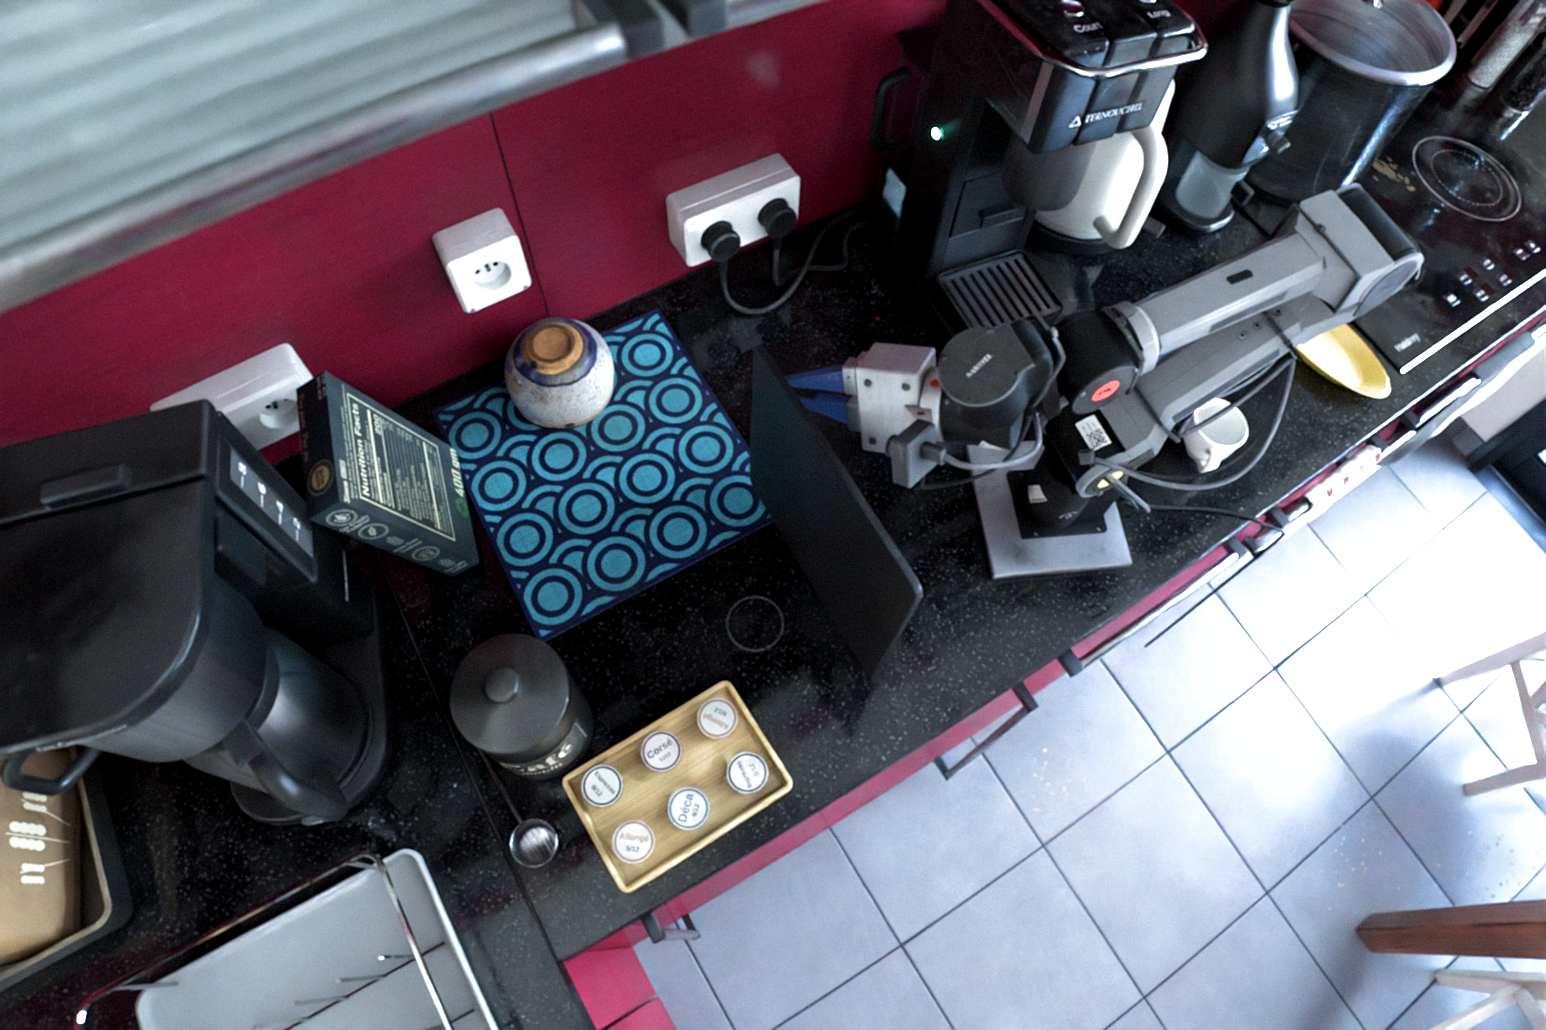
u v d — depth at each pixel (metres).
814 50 0.853
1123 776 1.694
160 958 0.595
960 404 0.588
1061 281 1.067
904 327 1.019
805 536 0.807
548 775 0.753
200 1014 0.654
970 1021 1.479
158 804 0.731
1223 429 0.952
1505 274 1.132
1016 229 0.990
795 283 1.024
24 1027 0.642
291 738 0.629
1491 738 1.759
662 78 0.783
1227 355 0.732
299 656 0.652
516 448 0.914
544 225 0.851
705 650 0.832
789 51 0.837
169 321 0.689
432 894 0.704
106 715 0.447
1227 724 1.751
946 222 0.924
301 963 0.679
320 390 0.722
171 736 0.504
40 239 0.228
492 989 0.686
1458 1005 1.511
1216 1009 1.500
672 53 0.766
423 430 0.851
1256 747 1.731
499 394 0.943
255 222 0.667
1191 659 1.813
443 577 0.849
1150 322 0.622
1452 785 1.708
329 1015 0.663
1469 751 1.744
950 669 0.837
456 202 0.768
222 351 0.745
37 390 0.663
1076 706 1.756
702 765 0.778
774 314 1.017
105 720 0.446
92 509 0.502
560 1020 0.679
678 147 0.864
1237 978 1.525
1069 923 1.563
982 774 1.685
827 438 0.945
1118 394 0.649
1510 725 1.774
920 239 0.973
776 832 0.760
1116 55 0.656
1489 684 1.818
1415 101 0.999
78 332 0.646
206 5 0.323
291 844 0.725
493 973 0.692
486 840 0.741
